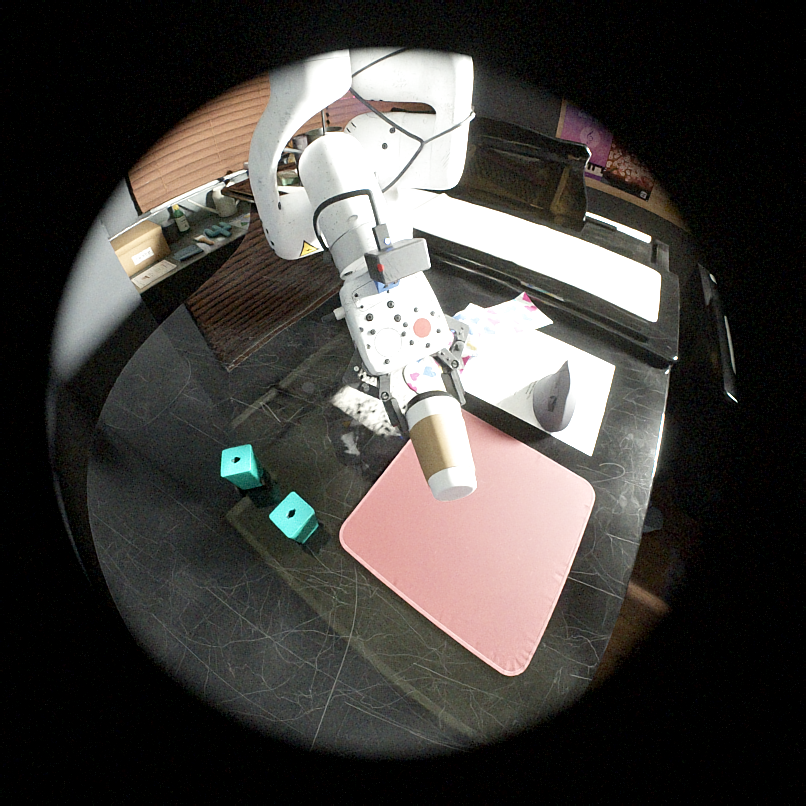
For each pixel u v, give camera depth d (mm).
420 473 397
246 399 476
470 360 520
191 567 331
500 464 404
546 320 582
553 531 350
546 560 331
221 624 297
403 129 336
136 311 1057
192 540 349
